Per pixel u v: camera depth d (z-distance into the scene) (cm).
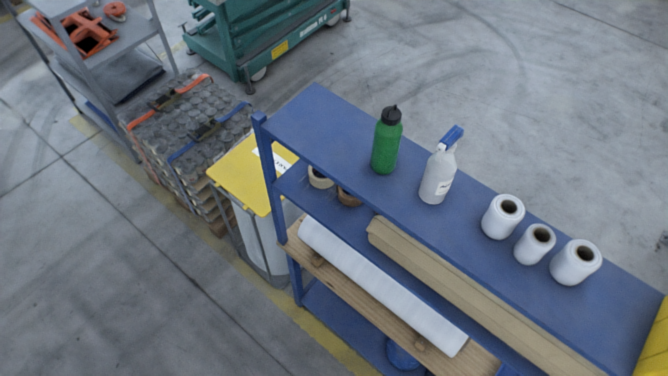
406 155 126.8
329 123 133.3
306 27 402.0
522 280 105.8
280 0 371.9
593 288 104.9
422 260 132.6
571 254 98.8
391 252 140.0
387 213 115.8
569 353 116.2
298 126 132.5
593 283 105.6
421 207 117.0
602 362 95.5
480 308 125.7
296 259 200.0
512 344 126.2
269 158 148.2
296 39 400.1
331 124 133.1
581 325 99.9
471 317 132.3
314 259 190.9
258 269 289.4
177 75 289.1
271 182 158.8
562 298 103.4
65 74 318.2
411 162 125.4
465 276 130.0
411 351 176.6
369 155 126.6
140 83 304.6
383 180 121.8
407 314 169.6
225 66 374.7
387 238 137.3
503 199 106.8
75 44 276.4
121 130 307.1
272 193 164.6
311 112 135.8
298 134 130.7
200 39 384.6
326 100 138.8
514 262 108.4
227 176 219.5
